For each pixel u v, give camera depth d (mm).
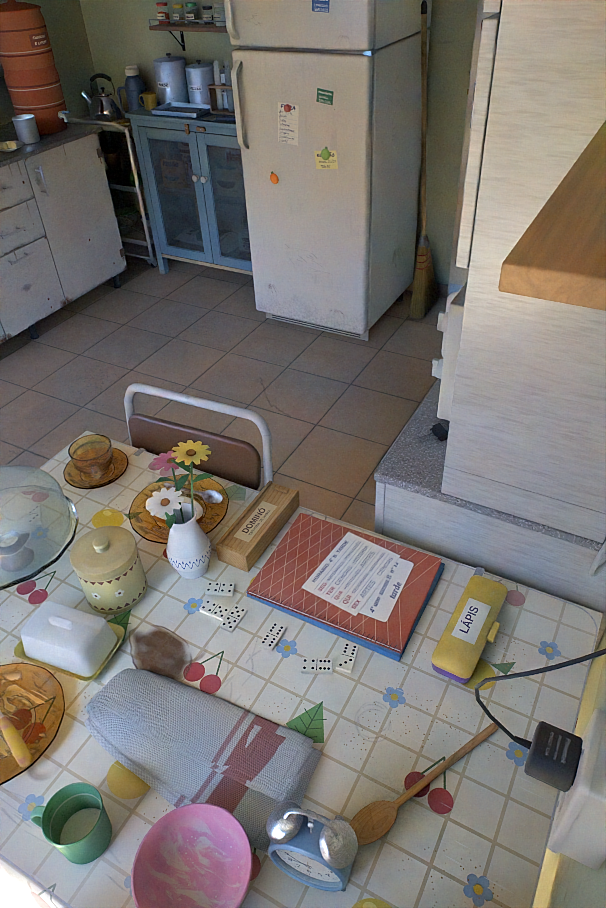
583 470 947
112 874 794
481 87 726
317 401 2848
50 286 3302
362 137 2536
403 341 3206
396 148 2805
